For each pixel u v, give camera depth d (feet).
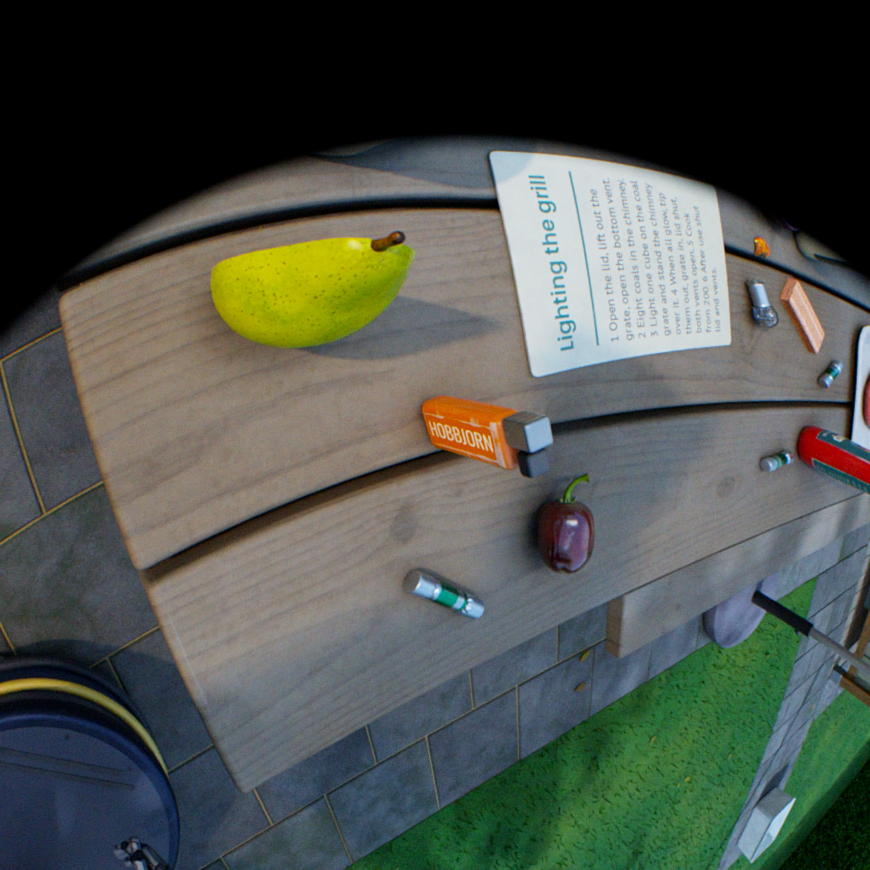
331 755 4.520
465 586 1.098
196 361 0.554
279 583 0.863
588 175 0.564
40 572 2.343
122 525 0.647
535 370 0.850
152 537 0.684
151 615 2.964
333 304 0.423
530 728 5.891
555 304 0.766
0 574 2.173
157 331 0.488
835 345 1.249
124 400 0.529
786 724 11.773
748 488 1.452
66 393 1.829
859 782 27.251
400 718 4.741
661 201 0.653
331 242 0.337
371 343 0.677
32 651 2.559
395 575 0.989
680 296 0.865
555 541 1.046
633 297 0.822
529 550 1.135
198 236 0.447
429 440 0.850
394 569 0.979
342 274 0.370
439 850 6.203
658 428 1.110
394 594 1.013
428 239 0.582
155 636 3.058
